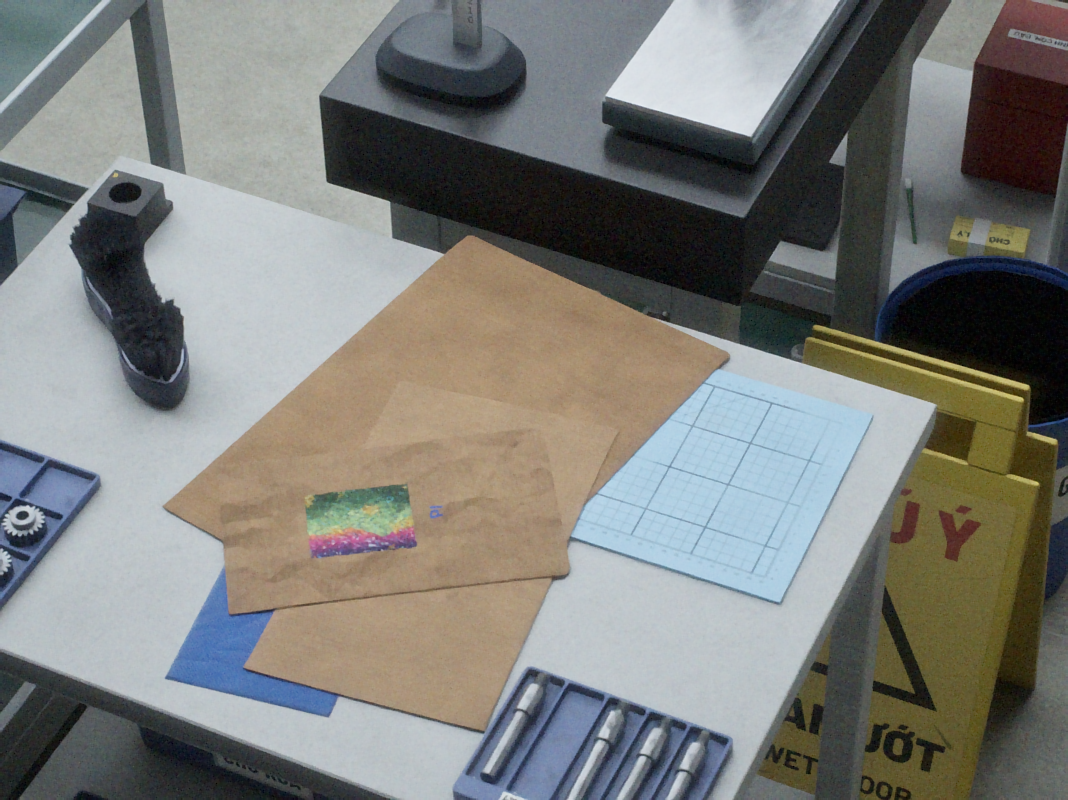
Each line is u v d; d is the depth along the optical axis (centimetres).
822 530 207.4
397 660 198.1
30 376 220.6
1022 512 245.2
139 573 204.9
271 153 359.7
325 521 207.9
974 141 326.1
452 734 193.4
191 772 257.6
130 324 216.6
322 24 380.3
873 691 260.8
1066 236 296.6
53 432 215.9
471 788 188.6
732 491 210.0
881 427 215.4
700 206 220.0
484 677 196.8
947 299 294.6
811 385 219.0
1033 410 303.5
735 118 221.7
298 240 232.5
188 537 207.5
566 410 216.5
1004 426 242.0
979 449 244.1
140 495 210.8
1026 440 248.5
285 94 368.9
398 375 220.0
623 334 223.0
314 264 230.2
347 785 190.8
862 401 217.6
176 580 204.3
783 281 319.9
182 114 365.9
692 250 223.6
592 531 207.1
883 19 242.1
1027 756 285.6
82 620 201.5
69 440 215.2
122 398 218.6
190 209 235.6
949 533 249.3
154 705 195.6
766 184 222.0
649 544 206.1
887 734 262.4
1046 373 299.1
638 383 218.7
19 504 209.7
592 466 211.7
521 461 212.1
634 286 236.8
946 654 255.4
